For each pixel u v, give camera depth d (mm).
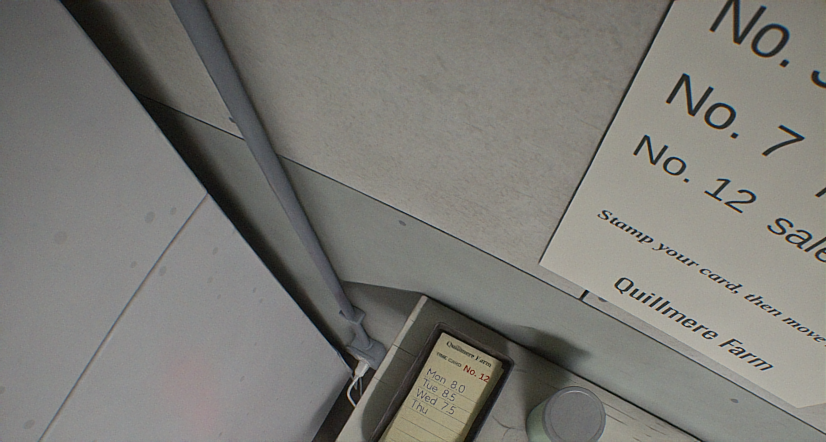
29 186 344
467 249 469
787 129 182
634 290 369
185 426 768
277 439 1232
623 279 364
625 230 310
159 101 512
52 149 347
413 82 288
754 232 245
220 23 320
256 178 587
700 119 203
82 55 333
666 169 243
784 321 295
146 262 519
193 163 662
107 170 409
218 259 653
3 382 398
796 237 230
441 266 541
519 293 498
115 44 432
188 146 606
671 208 267
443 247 493
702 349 391
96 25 414
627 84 212
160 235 521
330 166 454
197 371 733
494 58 239
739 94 181
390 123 342
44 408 458
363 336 1069
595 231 329
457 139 321
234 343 806
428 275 588
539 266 424
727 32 161
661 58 187
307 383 1253
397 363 627
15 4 280
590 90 227
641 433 601
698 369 433
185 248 575
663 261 316
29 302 391
